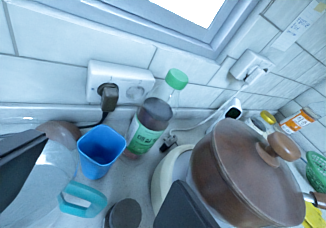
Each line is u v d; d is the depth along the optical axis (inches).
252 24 12.87
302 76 25.85
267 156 7.91
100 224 9.77
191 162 9.67
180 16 12.19
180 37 12.62
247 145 8.26
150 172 13.66
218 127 9.08
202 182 8.37
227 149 7.82
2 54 8.09
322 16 15.30
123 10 10.55
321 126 31.13
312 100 32.24
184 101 18.29
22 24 7.43
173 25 12.55
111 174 12.05
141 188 12.38
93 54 9.78
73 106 12.31
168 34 11.80
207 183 8.10
